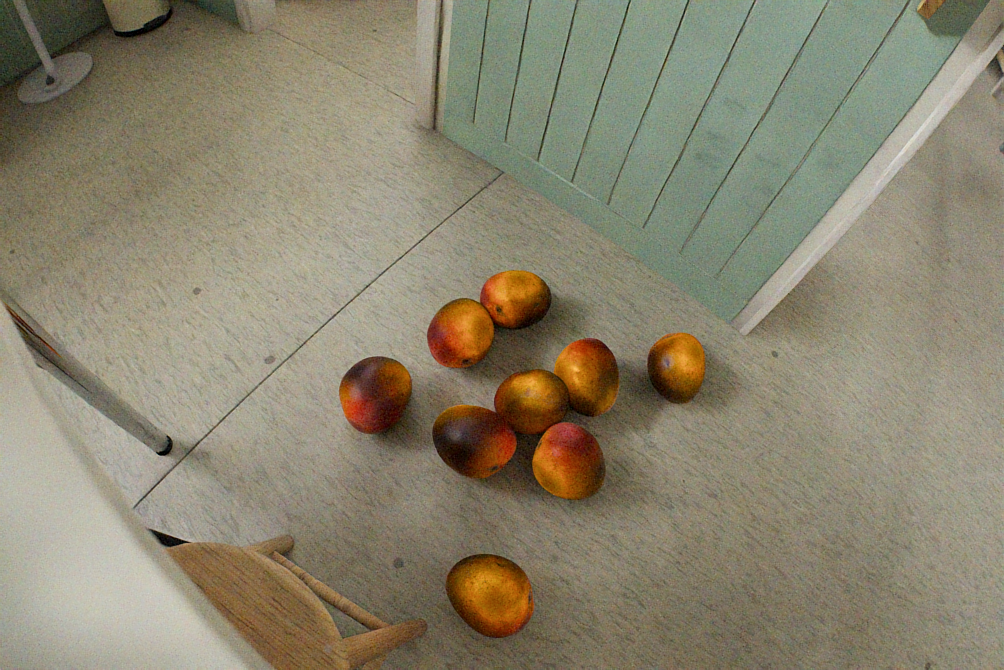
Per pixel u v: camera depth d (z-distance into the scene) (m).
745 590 0.858
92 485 0.159
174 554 0.398
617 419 1.007
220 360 0.968
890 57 0.570
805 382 1.103
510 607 0.712
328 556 0.820
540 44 0.967
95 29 1.560
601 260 1.201
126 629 0.137
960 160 1.855
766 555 0.895
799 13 0.620
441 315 0.951
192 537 0.798
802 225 0.864
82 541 0.148
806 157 0.774
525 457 0.949
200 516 0.818
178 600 0.146
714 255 1.055
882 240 1.415
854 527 0.936
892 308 1.269
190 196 1.166
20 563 0.139
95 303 0.991
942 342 1.238
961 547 0.926
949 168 1.782
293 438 0.913
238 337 0.998
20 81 1.378
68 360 0.563
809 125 0.732
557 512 0.904
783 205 0.865
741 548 0.899
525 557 0.859
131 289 1.020
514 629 0.719
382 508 0.873
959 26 0.472
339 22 1.629
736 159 0.872
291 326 1.025
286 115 1.345
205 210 1.149
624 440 0.987
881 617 0.839
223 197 1.174
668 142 0.944
